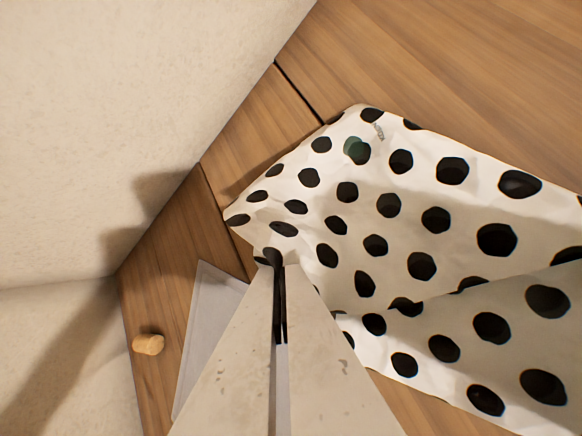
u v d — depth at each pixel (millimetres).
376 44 186
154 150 274
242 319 80
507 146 137
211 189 299
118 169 272
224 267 268
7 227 266
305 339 71
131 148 259
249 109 265
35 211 266
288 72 236
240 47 226
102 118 221
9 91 176
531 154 130
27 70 172
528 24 135
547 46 130
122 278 423
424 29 167
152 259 366
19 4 147
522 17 137
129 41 185
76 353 354
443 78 158
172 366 313
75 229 315
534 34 134
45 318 354
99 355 370
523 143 133
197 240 302
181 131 270
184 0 181
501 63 141
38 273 351
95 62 186
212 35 208
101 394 346
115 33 178
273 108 245
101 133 231
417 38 169
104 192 289
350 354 65
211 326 271
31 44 162
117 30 177
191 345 289
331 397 55
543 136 128
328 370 61
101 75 194
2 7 145
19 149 210
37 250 314
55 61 175
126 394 364
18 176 228
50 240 311
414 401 154
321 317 78
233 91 260
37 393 307
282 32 233
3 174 220
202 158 310
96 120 220
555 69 128
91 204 294
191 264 305
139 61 199
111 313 413
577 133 121
